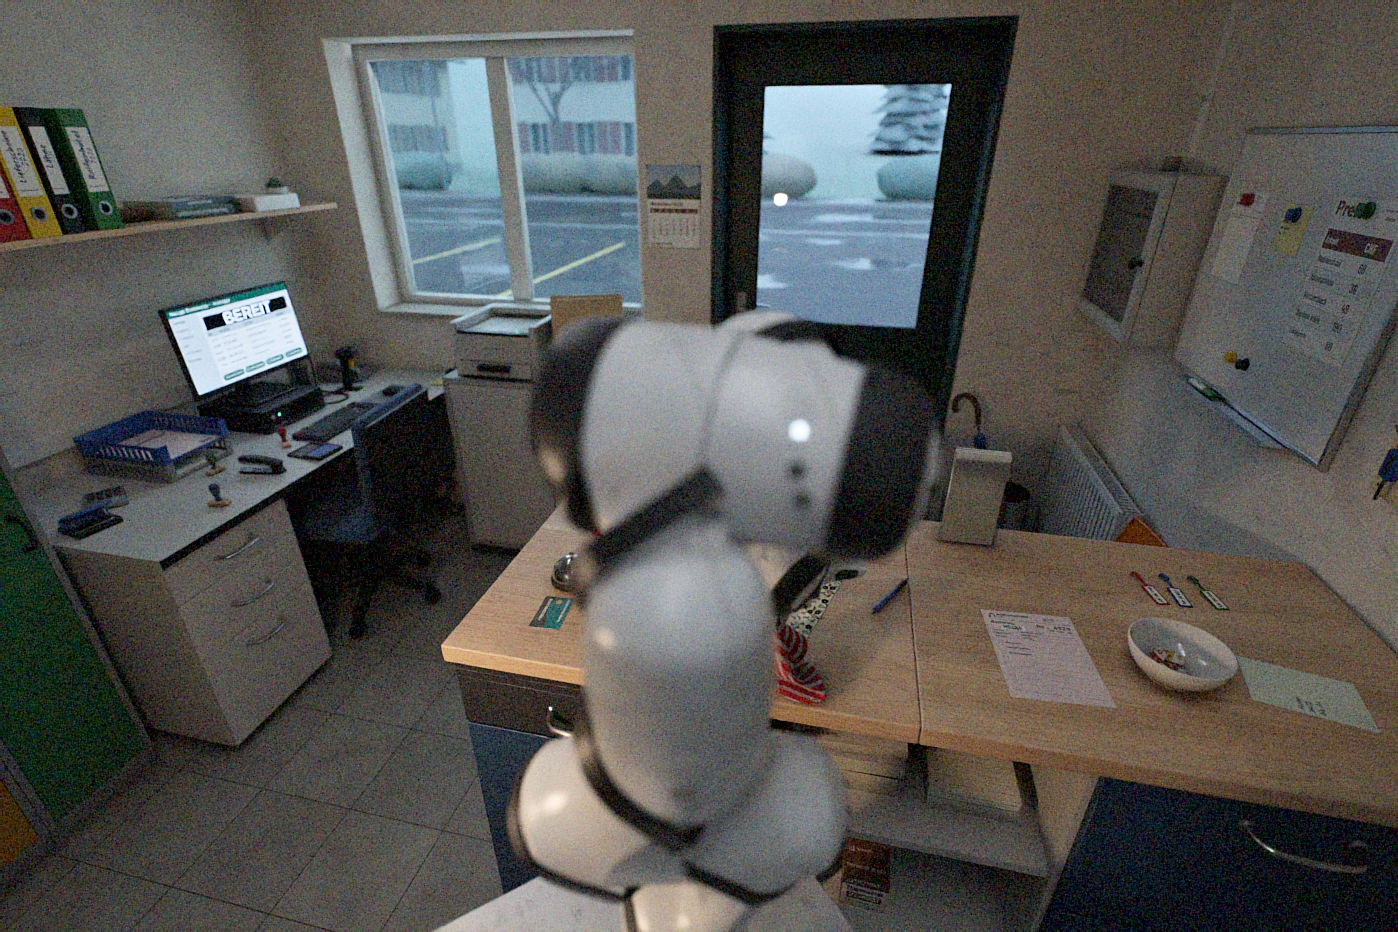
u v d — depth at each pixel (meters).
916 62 2.469
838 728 0.980
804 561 0.692
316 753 2.112
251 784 2.010
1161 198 1.810
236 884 1.741
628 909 0.563
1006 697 0.996
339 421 2.588
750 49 2.569
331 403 2.805
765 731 0.388
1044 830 1.103
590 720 0.416
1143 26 2.088
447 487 3.522
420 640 2.587
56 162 1.839
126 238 2.311
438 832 1.872
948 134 2.545
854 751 1.176
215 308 2.403
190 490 2.123
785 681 1.017
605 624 0.312
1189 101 2.011
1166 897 0.995
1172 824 0.933
